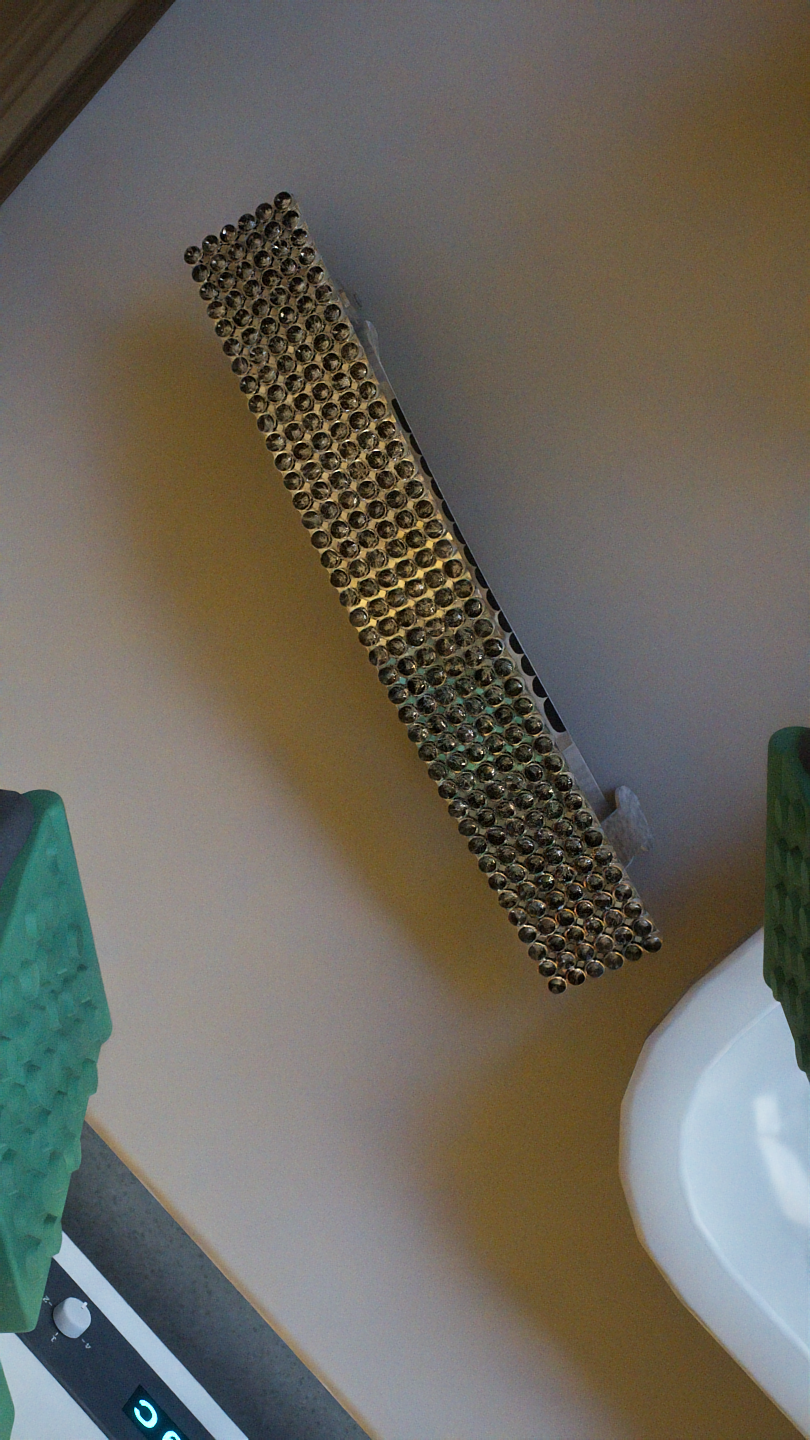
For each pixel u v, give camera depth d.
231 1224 0.215
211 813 0.208
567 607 0.195
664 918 0.197
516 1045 0.203
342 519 0.185
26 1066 0.124
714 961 0.180
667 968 0.198
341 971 0.207
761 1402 0.203
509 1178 0.206
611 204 0.187
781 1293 0.183
